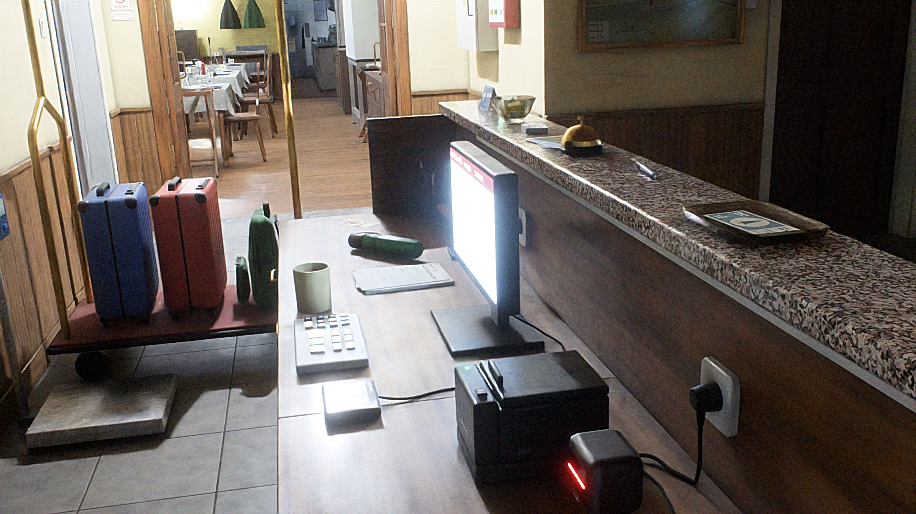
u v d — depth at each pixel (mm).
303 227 2585
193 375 3420
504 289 1467
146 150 5667
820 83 4741
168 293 3397
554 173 1563
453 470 1187
